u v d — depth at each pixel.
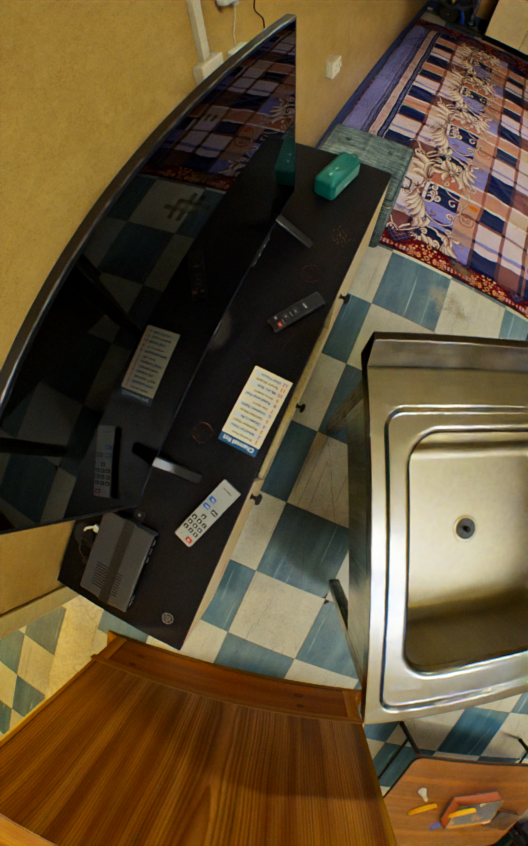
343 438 1.457
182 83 0.521
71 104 0.348
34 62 0.244
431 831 0.944
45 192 0.415
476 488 0.900
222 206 0.597
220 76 0.361
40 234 0.453
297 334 0.963
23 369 0.332
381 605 0.576
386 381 0.613
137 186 0.364
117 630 1.379
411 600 0.873
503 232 1.551
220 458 0.932
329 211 1.004
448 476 0.904
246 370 0.954
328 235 0.994
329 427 1.374
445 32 1.800
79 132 0.399
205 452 0.934
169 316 0.621
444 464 0.908
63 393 0.421
